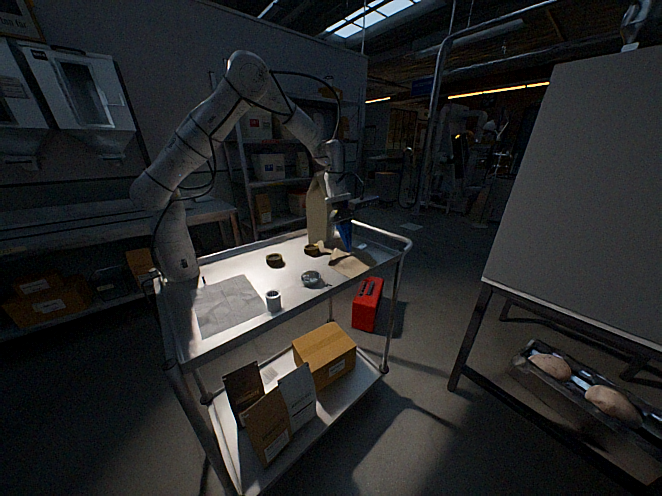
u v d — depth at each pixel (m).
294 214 2.656
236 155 2.264
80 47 1.448
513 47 6.302
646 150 0.539
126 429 1.077
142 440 1.037
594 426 1.015
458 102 9.863
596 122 0.586
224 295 0.658
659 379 1.296
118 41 1.540
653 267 0.578
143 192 0.582
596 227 0.636
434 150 3.943
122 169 1.762
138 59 1.626
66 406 1.172
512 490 0.883
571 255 0.693
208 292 0.671
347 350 1.123
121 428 1.081
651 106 0.518
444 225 3.759
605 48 5.571
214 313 0.588
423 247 2.963
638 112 0.533
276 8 3.582
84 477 0.921
